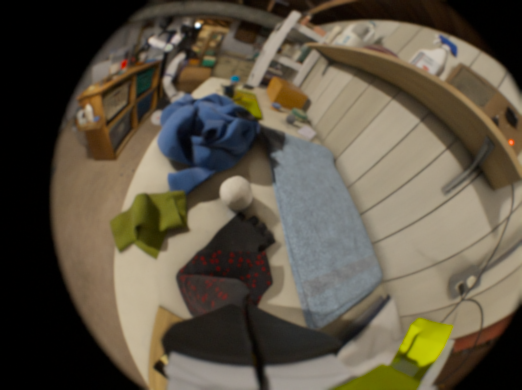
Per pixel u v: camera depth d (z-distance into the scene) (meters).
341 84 0.626
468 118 0.105
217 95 0.360
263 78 0.933
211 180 0.308
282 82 0.753
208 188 0.293
